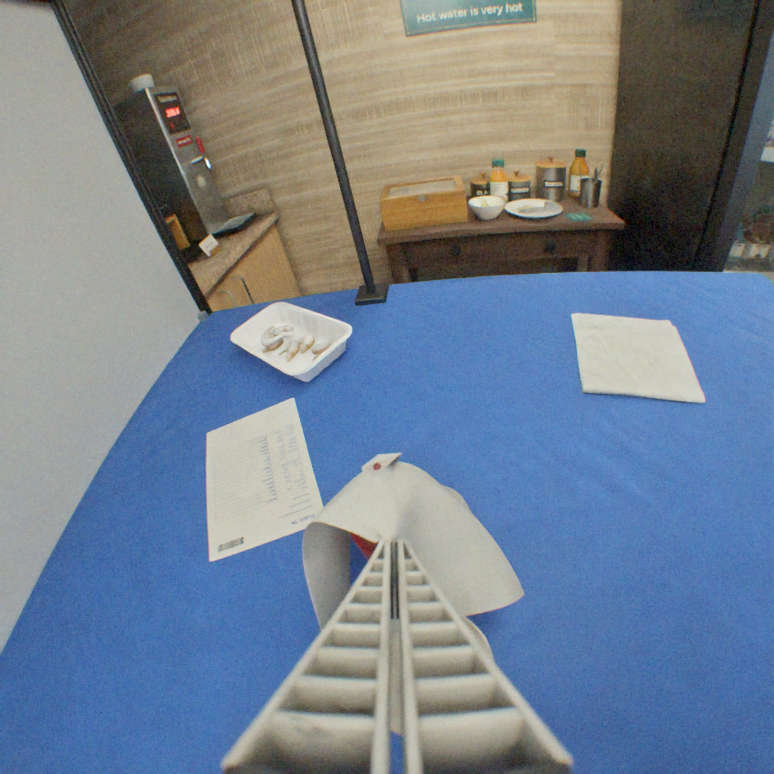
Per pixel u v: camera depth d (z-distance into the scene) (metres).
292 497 0.391
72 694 0.239
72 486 0.430
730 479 0.284
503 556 0.209
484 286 0.630
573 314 0.526
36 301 0.382
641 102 0.699
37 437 0.381
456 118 1.003
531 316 0.542
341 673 0.065
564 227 0.896
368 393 0.489
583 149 1.003
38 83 0.320
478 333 0.536
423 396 0.465
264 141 1.104
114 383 0.530
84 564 0.358
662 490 0.301
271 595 0.311
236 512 0.387
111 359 0.524
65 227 0.417
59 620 0.302
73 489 0.431
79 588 0.333
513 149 1.052
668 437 0.341
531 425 0.398
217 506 0.398
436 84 0.927
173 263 0.675
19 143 0.318
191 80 0.927
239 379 0.572
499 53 0.827
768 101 0.357
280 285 1.393
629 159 0.850
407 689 0.053
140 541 0.375
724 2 0.339
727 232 0.548
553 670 0.220
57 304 0.417
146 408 0.572
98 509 0.423
